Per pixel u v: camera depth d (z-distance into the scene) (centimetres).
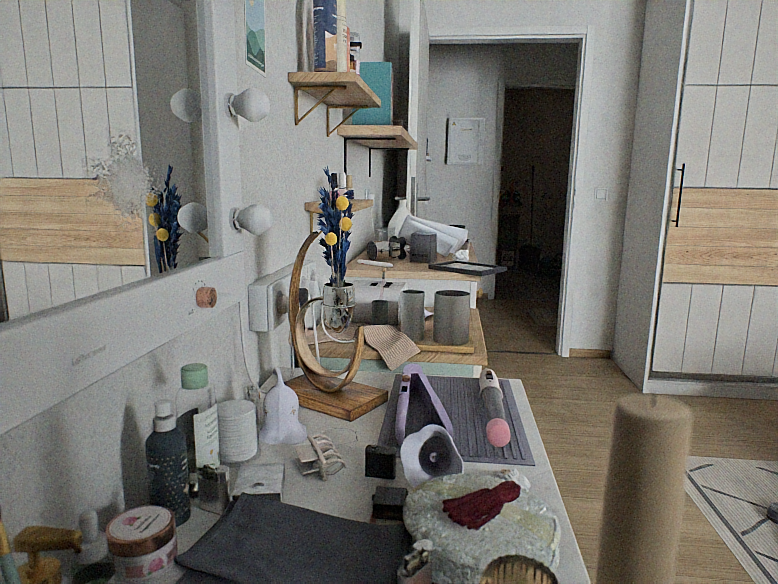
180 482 59.8
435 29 337.3
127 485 64.0
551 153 741.4
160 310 61.2
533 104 731.7
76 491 55.1
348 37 134.5
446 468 72.6
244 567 53.0
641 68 327.6
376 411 91.6
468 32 335.6
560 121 732.2
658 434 20.2
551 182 748.8
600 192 346.1
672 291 298.0
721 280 294.0
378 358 123.6
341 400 91.0
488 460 75.5
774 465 228.1
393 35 311.6
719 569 166.7
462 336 124.8
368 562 53.5
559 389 310.1
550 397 298.3
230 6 77.1
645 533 21.0
